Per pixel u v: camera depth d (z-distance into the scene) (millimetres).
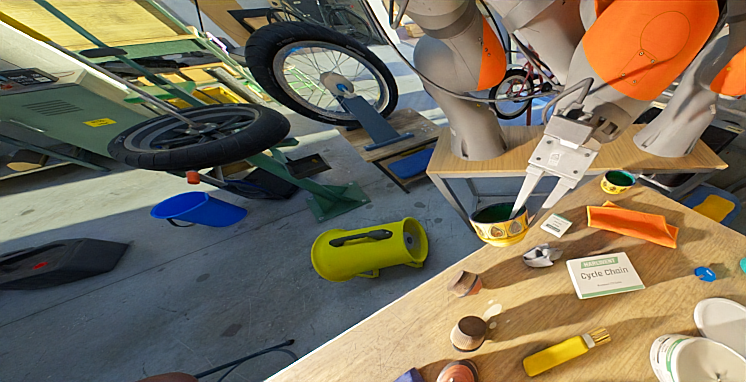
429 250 1388
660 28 192
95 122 1692
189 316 1123
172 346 1037
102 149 1806
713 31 1129
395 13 5386
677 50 203
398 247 1044
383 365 367
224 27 4043
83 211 1565
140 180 1782
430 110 2631
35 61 1579
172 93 1022
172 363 995
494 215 362
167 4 3588
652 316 421
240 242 1412
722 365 315
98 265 1239
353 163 1953
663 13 188
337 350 380
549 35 268
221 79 2080
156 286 1222
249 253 1361
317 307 1158
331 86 1081
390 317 415
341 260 1001
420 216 1567
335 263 998
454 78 526
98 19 1657
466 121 657
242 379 960
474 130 690
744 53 491
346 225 1508
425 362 370
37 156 1680
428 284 458
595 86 222
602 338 376
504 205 357
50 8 787
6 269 1141
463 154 796
